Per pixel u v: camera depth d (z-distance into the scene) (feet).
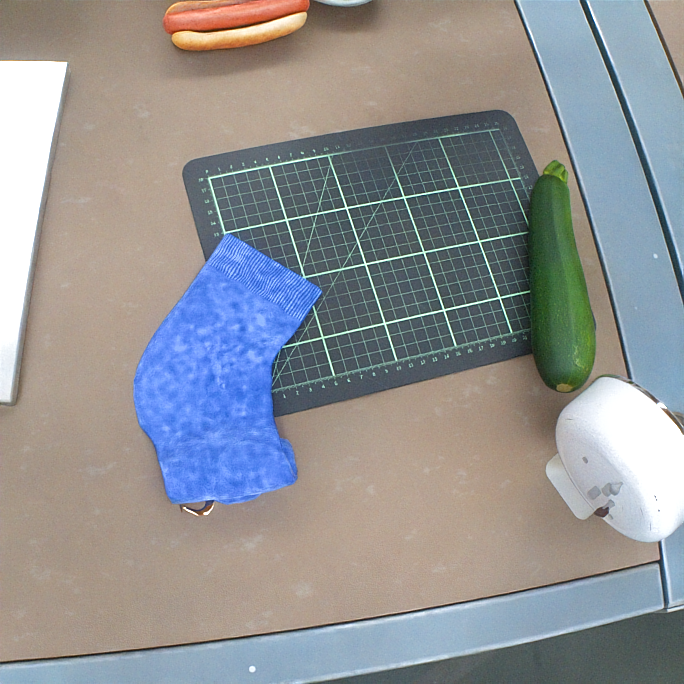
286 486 1.936
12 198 2.003
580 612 1.906
